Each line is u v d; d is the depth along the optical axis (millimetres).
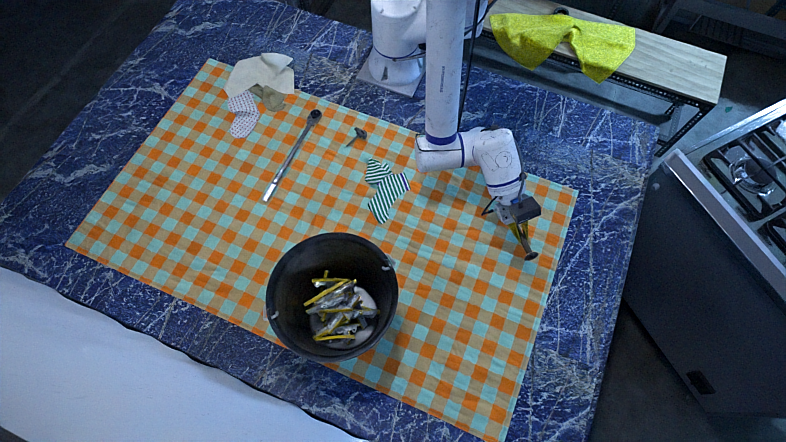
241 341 1213
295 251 1042
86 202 1376
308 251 1073
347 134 1481
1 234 1333
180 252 1312
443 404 1152
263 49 1627
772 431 1872
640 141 1478
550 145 1469
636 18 2810
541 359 1199
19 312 674
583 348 1211
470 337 1220
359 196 1389
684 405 1910
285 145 1462
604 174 1427
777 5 2692
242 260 1304
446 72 999
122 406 422
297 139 1472
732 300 1422
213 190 1395
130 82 1563
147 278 1281
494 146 1065
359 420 1136
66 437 303
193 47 1628
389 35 1364
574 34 2081
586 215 1369
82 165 1429
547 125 1501
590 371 1187
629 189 1406
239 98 1533
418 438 1121
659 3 2847
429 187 1403
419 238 1335
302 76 1578
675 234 1524
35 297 950
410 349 1206
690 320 1640
